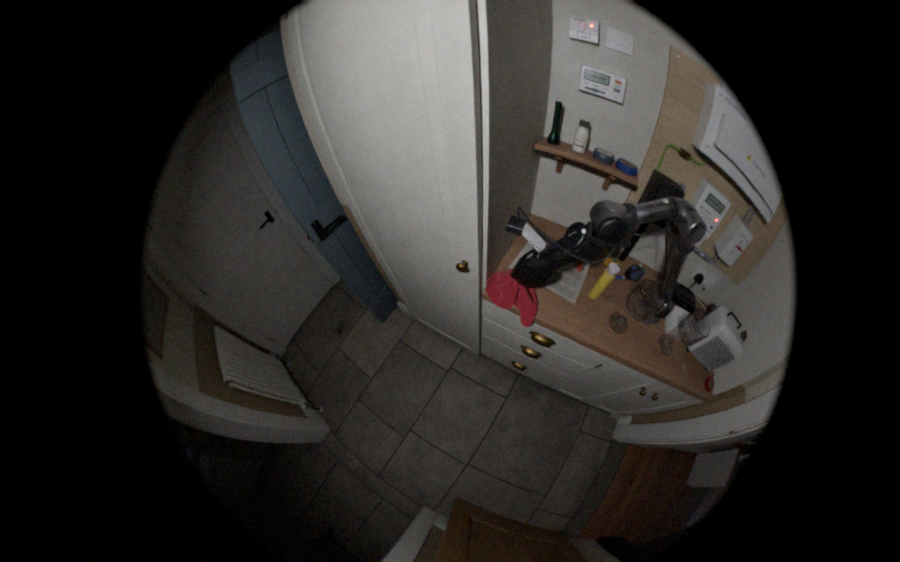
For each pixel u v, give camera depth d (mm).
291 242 1268
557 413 1170
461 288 754
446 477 976
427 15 113
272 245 1121
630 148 437
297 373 1355
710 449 463
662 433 579
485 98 238
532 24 177
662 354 496
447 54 172
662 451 802
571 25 186
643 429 749
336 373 1377
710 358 370
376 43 165
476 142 292
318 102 323
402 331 1570
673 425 535
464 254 564
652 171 430
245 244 887
